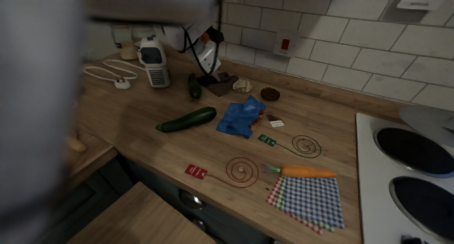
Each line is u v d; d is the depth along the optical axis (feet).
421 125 1.495
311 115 2.158
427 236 1.203
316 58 2.220
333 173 1.437
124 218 1.246
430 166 1.596
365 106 2.255
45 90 0.260
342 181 1.500
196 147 1.704
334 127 2.013
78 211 1.737
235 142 1.775
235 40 2.558
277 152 1.703
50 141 0.276
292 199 1.358
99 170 1.777
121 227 1.204
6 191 0.230
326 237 1.182
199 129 1.888
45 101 0.262
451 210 1.313
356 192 1.432
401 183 1.452
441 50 1.722
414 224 1.253
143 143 1.710
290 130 1.942
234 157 1.636
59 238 1.671
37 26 0.246
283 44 2.179
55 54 0.270
